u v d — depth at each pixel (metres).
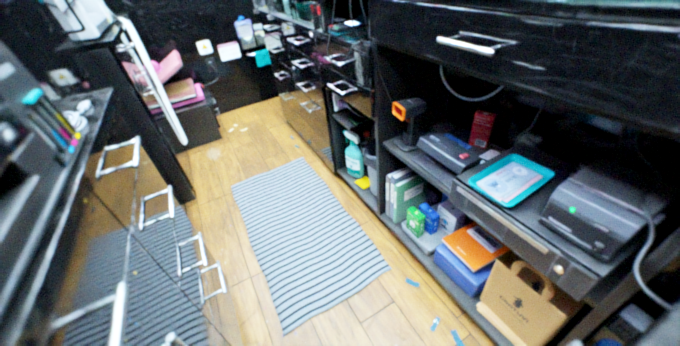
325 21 1.036
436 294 1.061
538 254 0.584
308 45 1.231
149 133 1.328
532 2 0.418
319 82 1.279
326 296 1.090
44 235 0.281
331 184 1.610
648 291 0.424
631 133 0.647
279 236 1.344
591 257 0.528
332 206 1.466
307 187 1.601
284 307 1.071
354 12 1.071
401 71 0.924
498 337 0.861
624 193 0.501
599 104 0.393
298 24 1.244
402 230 1.212
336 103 1.341
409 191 1.164
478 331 0.949
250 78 2.454
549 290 0.675
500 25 0.470
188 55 2.138
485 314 0.904
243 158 1.906
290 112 1.961
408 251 1.218
